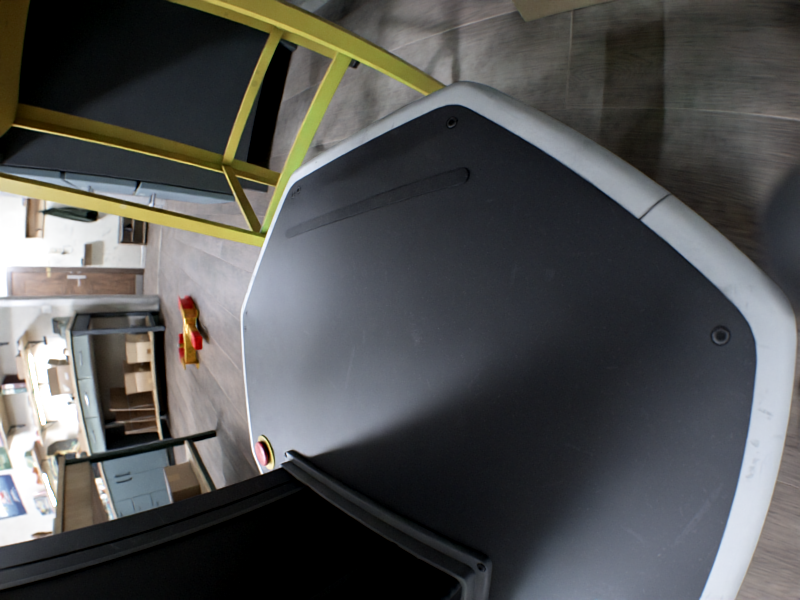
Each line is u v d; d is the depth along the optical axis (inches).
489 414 6.65
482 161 6.61
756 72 7.68
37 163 17.64
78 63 17.42
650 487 4.38
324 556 7.10
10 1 6.26
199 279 59.52
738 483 3.39
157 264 114.54
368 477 9.43
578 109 13.45
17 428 73.10
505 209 6.32
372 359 9.11
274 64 37.19
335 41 12.17
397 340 8.44
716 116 9.25
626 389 4.80
